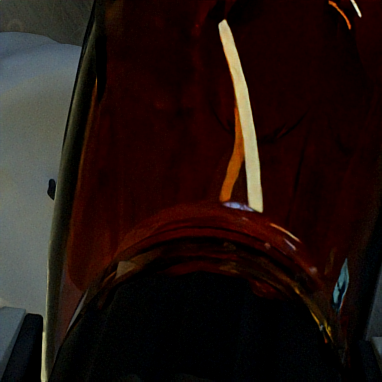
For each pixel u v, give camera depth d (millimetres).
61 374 99
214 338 93
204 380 88
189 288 101
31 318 120
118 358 92
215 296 99
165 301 100
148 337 94
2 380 105
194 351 91
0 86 325
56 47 333
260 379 91
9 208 332
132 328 96
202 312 96
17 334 116
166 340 94
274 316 99
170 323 97
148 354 92
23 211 332
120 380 90
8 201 332
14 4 395
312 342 99
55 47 333
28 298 330
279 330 97
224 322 95
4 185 331
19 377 106
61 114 330
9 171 330
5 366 108
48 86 326
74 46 334
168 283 102
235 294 99
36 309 330
